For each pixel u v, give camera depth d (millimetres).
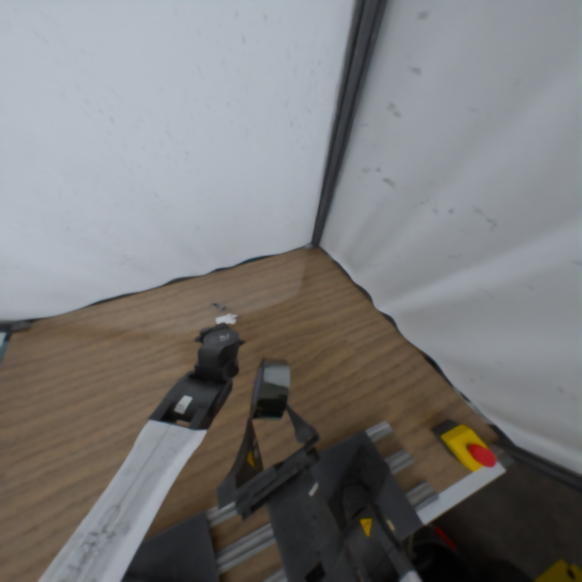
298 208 524
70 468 377
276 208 495
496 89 185
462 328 342
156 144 282
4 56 178
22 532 329
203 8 196
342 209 501
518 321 257
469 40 185
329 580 119
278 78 261
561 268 206
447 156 246
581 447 272
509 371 318
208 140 305
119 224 391
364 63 253
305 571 123
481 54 182
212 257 615
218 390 227
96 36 186
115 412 431
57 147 243
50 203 312
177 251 509
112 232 406
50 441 403
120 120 248
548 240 195
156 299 614
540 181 190
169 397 213
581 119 155
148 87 228
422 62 219
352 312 569
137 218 376
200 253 572
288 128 324
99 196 319
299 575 122
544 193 191
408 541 713
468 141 219
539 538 819
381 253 444
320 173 441
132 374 479
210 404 208
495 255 242
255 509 148
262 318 564
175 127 272
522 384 306
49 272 443
